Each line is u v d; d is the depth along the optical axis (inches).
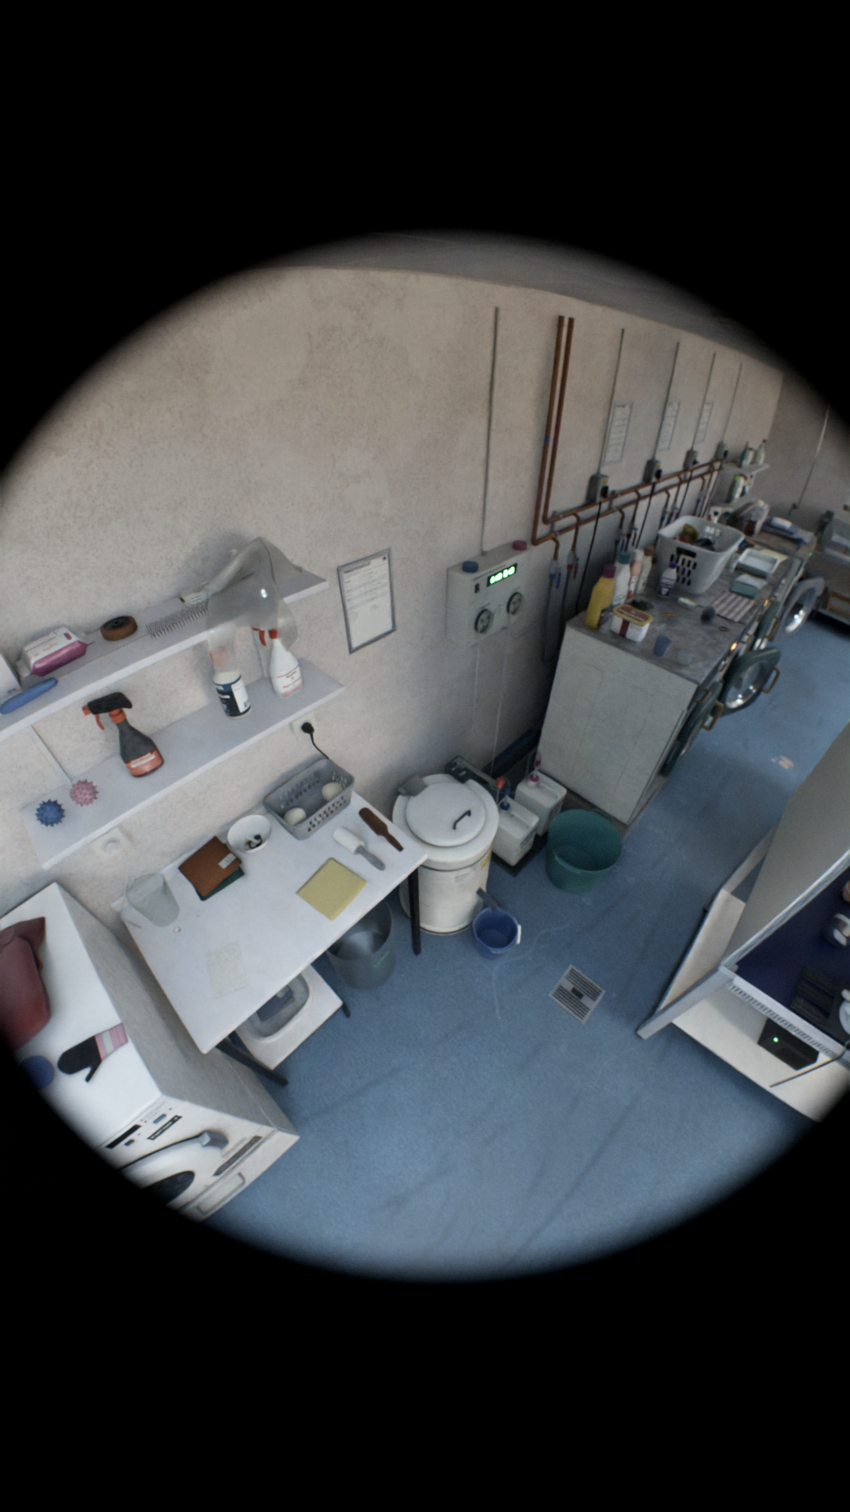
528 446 67.57
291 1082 69.86
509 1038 75.73
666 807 112.02
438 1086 70.33
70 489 30.30
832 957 51.77
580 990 81.50
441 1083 70.66
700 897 94.67
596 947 87.24
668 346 81.63
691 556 91.89
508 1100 68.93
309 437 42.75
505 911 84.58
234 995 47.28
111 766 42.87
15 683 30.62
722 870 99.32
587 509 90.89
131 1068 30.93
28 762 37.65
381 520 54.88
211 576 42.96
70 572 33.41
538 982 82.54
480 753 111.41
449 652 79.98
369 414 46.05
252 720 47.94
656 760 85.97
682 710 76.89
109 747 43.34
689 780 118.52
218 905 54.64
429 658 76.47
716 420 120.97
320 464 45.21
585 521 89.40
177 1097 32.31
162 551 38.29
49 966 35.76
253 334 33.62
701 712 82.49
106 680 32.43
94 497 31.97
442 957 85.63
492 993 81.11
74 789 37.87
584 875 87.68
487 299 47.68
